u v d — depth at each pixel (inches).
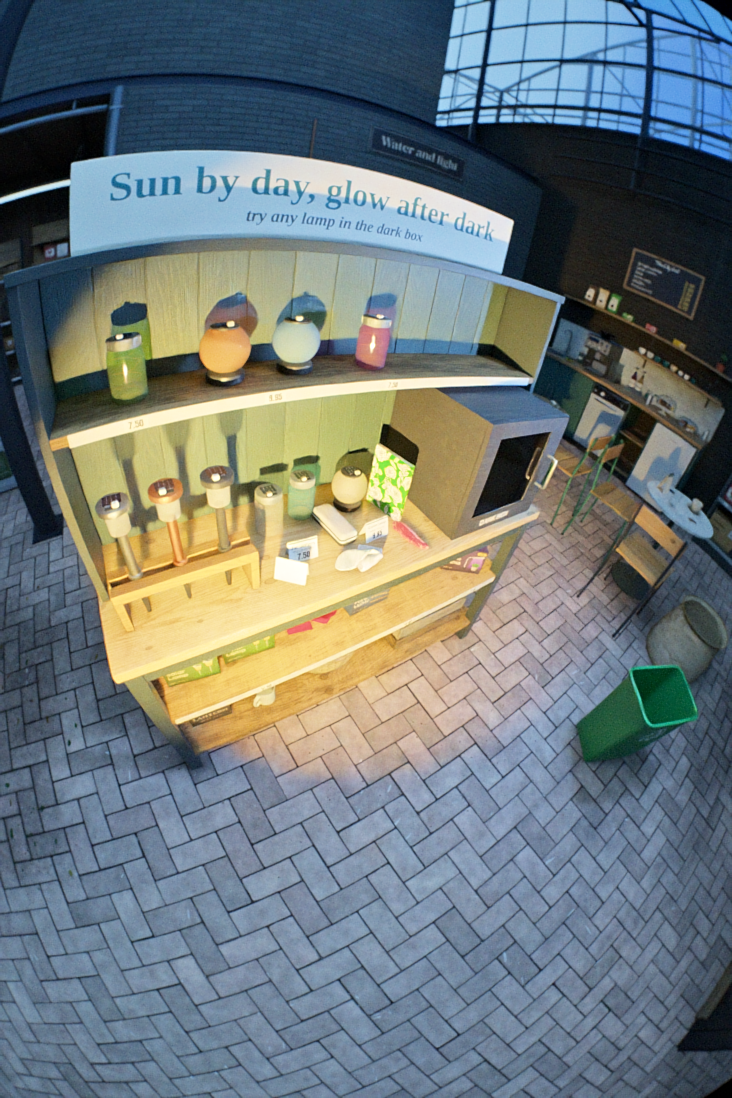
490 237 38.00
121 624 33.40
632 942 31.43
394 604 58.29
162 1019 21.73
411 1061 20.66
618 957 29.89
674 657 71.07
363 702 66.61
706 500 128.07
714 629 71.38
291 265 31.32
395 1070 19.27
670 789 53.69
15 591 69.94
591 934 34.78
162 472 39.06
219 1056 18.71
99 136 78.51
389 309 40.12
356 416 48.65
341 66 65.71
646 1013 17.66
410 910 41.02
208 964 31.04
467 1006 28.15
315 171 24.82
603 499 95.63
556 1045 18.64
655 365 130.23
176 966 29.54
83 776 47.63
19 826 37.44
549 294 38.27
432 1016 27.20
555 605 89.21
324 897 41.80
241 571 40.45
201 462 41.08
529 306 44.36
